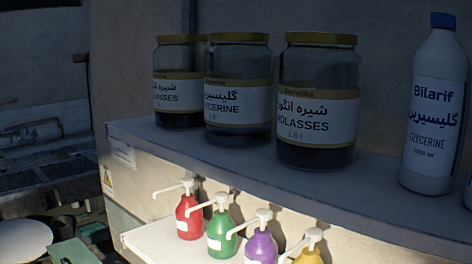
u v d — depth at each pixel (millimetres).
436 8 436
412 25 477
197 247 777
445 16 323
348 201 370
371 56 544
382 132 556
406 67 502
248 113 549
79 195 2530
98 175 2547
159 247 769
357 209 349
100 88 1298
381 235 323
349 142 457
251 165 489
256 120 557
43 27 2511
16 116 2491
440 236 273
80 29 2784
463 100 326
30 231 1814
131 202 1295
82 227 2827
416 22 470
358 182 422
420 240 289
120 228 1451
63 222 2664
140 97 1084
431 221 305
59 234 2495
